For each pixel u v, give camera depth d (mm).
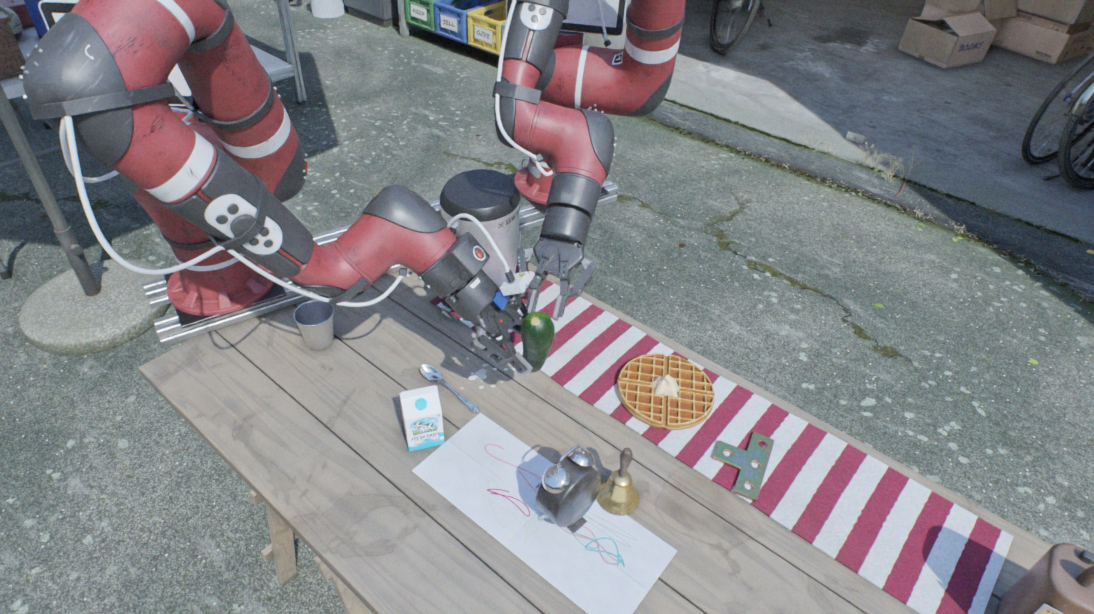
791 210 3164
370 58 4453
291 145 1047
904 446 2110
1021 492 1993
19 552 1748
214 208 797
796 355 2409
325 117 3757
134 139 708
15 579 1693
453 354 1315
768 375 2328
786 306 2620
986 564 1007
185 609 1650
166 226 1212
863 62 4694
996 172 3517
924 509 1077
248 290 1353
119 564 1732
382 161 3395
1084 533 1894
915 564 1003
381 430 1167
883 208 3203
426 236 982
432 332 1361
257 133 965
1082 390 2323
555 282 1499
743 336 2479
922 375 2353
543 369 1287
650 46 1291
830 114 4008
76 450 1997
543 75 1432
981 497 1974
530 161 1677
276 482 1079
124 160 719
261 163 1027
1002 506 1953
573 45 1440
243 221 820
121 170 734
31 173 2094
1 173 3186
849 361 2395
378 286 1468
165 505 1867
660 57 1315
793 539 1032
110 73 671
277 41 4637
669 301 2618
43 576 1702
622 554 1003
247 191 823
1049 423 2203
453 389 1230
